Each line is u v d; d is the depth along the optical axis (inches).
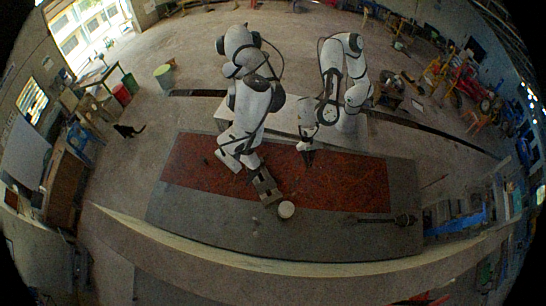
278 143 41.80
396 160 39.37
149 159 77.23
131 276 47.95
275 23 155.61
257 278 15.53
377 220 29.64
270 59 115.68
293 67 110.56
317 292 14.50
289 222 33.14
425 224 37.45
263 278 15.54
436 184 67.98
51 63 51.78
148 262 15.40
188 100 96.45
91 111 64.98
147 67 123.19
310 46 127.64
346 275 16.93
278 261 27.85
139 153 78.99
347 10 214.38
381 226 31.55
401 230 30.50
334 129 46.45
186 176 37.73
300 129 31.23
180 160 39.72
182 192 35.97
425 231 36.62
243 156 20.05
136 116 92.60
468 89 112.51
